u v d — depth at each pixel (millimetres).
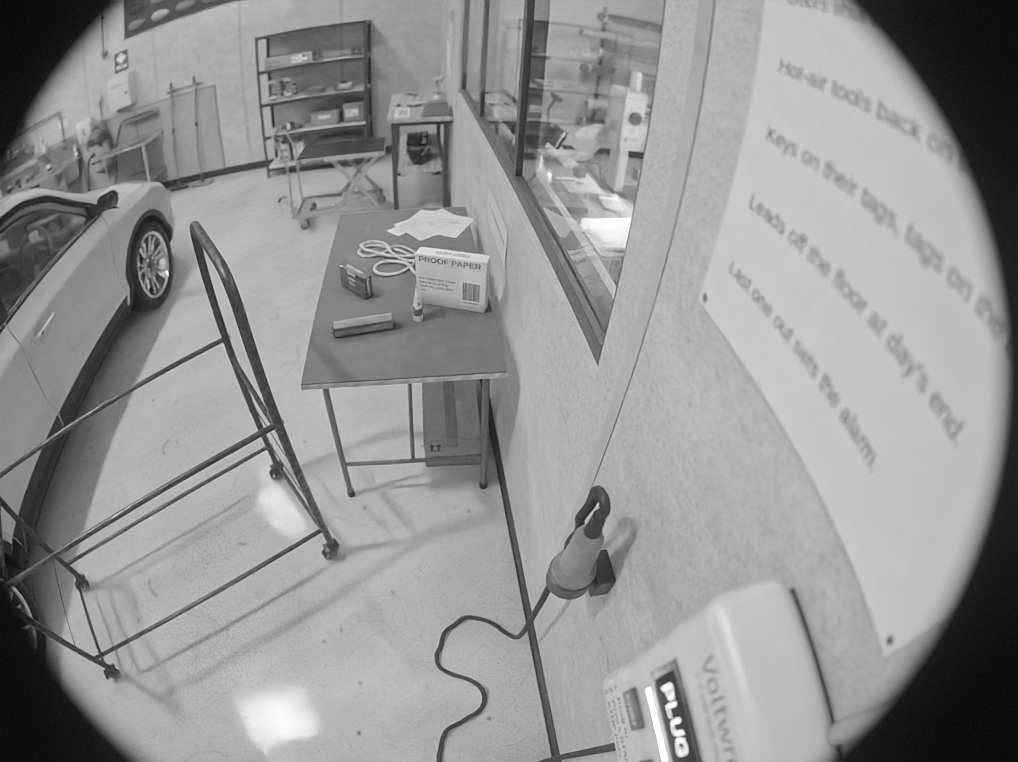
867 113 203
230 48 3855
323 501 1939
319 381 1393
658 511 625
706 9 349
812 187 287
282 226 3792
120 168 4440
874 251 235
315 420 2264
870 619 226
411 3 3953
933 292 185
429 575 1730
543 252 1215
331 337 1542
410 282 1790
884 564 222
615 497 786
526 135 1404
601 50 4425
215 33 3653
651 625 626
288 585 1637
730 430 454
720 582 457
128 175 4551
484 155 1943
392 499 1974
